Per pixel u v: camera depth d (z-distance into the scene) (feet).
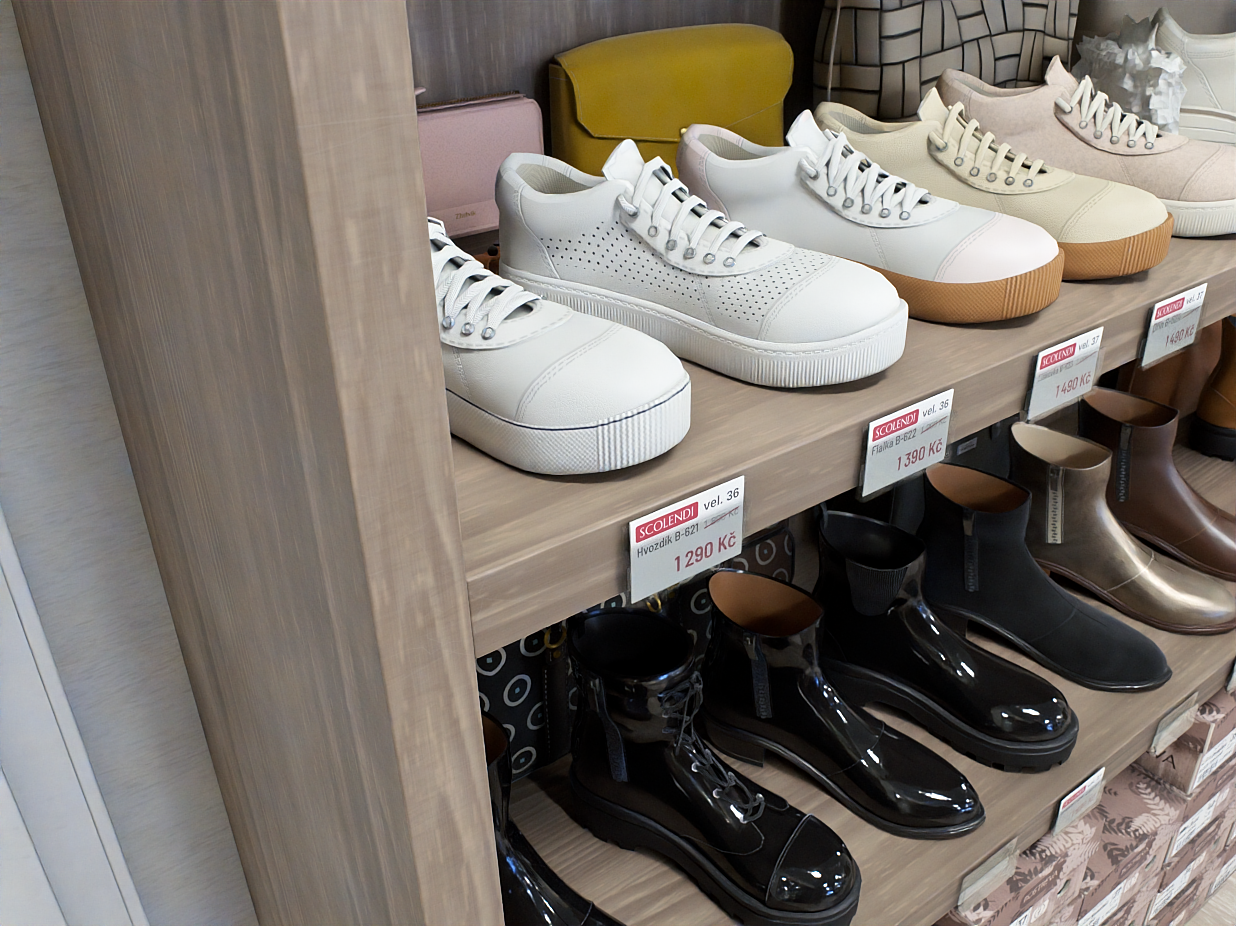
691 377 1.929
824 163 2.185
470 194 2.636
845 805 3.017
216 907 3.265
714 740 3.210
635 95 2.741
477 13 2.587
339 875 1.999
